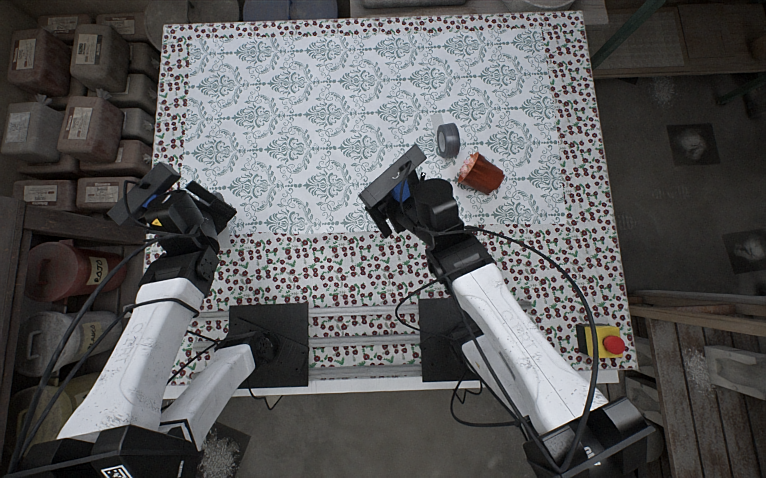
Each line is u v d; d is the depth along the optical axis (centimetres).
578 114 77.8
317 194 74.7
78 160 146.3
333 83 79.2
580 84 79.1
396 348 69.2
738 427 102.9
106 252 143.3
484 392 153.5
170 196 43.1
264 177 75.4
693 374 105.5
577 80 79.2
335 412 152.3
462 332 55.1
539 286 71.2
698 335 107.5
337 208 74.1
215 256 45.6
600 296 70.8
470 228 43.4
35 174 145.2
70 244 128.4
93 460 23.9
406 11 102.8
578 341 68.8
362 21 82.1
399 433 150.7
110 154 139.2
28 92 142.7
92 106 133.3
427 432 150.7
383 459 148.9
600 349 63.9
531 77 79.3
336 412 152.3
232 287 71.4
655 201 168.3
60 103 148.4
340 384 68.3
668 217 166.9
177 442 30.5
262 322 67.6
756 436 102.5
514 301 33.7
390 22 82.0
